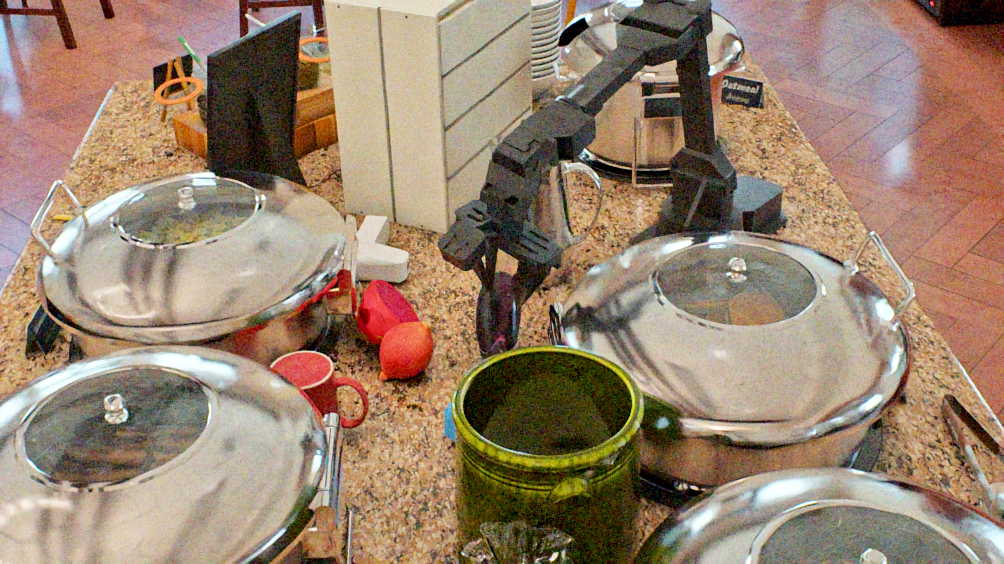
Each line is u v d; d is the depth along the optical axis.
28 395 1.275
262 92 1.925
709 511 1.112
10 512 1.124
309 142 2.191
